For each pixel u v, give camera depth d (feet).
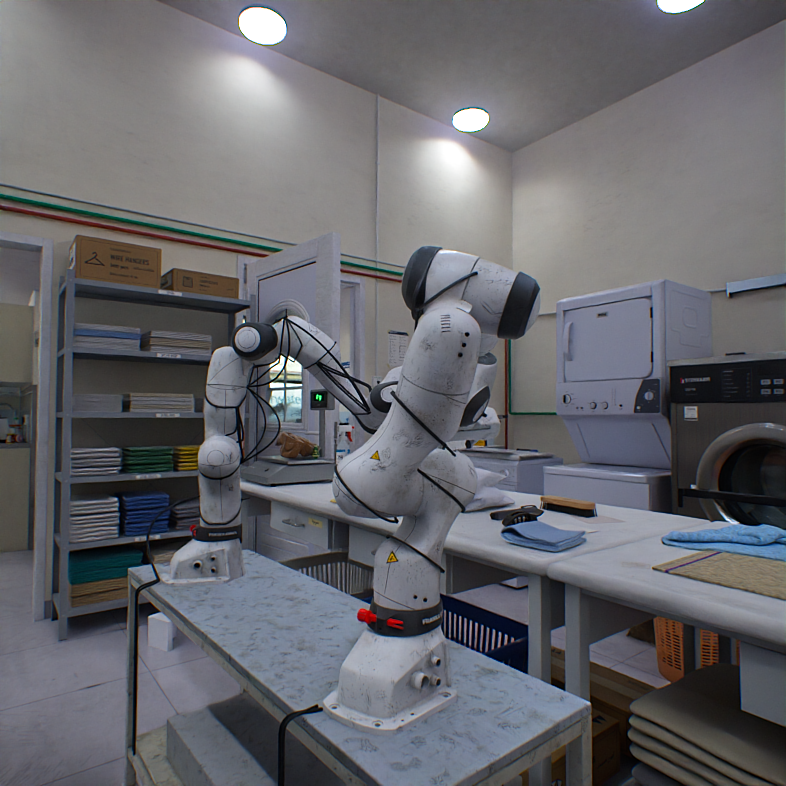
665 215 14.111
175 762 4.720
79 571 9.599
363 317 14.533
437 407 2.649
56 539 9.835
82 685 7.665
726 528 4.506
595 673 5.684
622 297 10.627
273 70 13.150
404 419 2.722
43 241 10.245
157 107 11.536
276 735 4.674
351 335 14.709
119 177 11.067
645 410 10.196
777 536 4.152
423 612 2.848
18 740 6.382
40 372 10.172
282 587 4.691
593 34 12.558
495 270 2.697
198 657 8.561
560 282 16.647
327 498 6.520
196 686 7.646
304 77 13.651
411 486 2.835
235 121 12.555
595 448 11.781
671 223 13.984
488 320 2.709
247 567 5.301
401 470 2.757
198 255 11.989
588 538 4.420
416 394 2.653
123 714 6.928
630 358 10.465
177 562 4.784
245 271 23.439
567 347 11.414
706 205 13.313
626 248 14.953
